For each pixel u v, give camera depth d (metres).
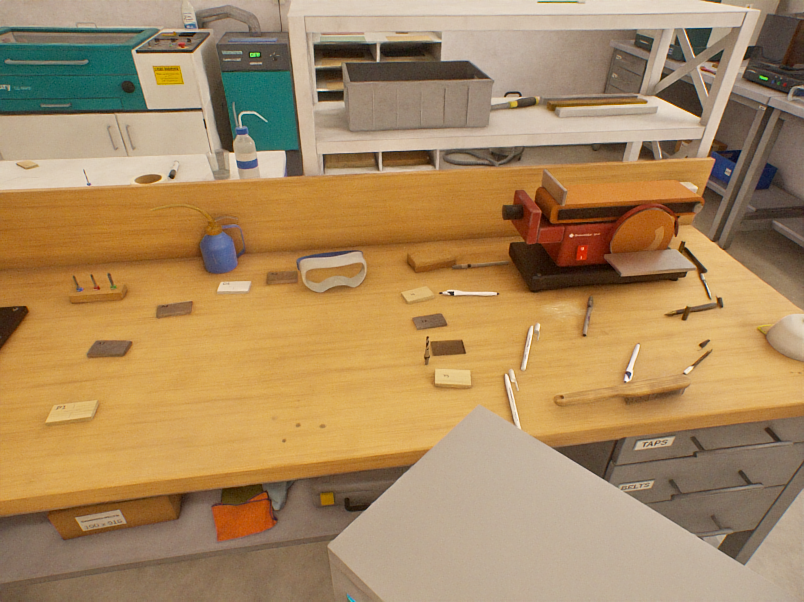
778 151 3.550
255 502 1.510
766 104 2.809
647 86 1.623
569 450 1.228
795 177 3.438
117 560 1.397
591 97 1.547
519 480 0.583
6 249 1.251
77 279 1.248
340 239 1.374
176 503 1.490
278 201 1.286
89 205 1.220
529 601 0.477
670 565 0.506
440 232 1.408
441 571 0.498
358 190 1.302
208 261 1.256
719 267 1.331
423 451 0.858
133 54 3.075
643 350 1.061
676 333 1.107
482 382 0.980
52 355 1.026
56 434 0.867
